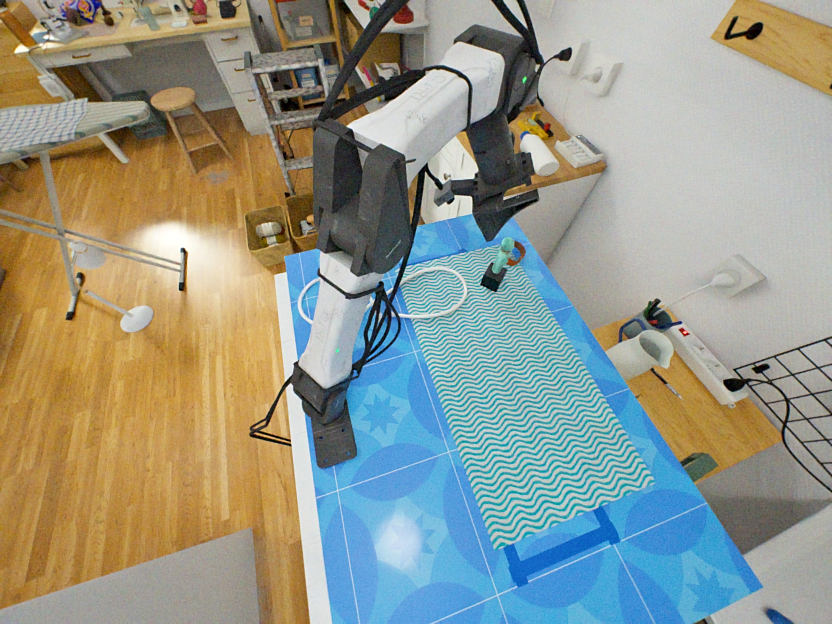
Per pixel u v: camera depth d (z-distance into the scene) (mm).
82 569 1126
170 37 1983
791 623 545
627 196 976
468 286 689
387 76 2247
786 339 705
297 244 1947
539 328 635
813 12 535
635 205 960
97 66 2314
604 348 874
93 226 2035
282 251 1778
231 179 2281
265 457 1320
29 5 1976
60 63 1839
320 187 284
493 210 456
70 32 1808
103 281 1802
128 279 1809
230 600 947
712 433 757
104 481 1273
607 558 443
